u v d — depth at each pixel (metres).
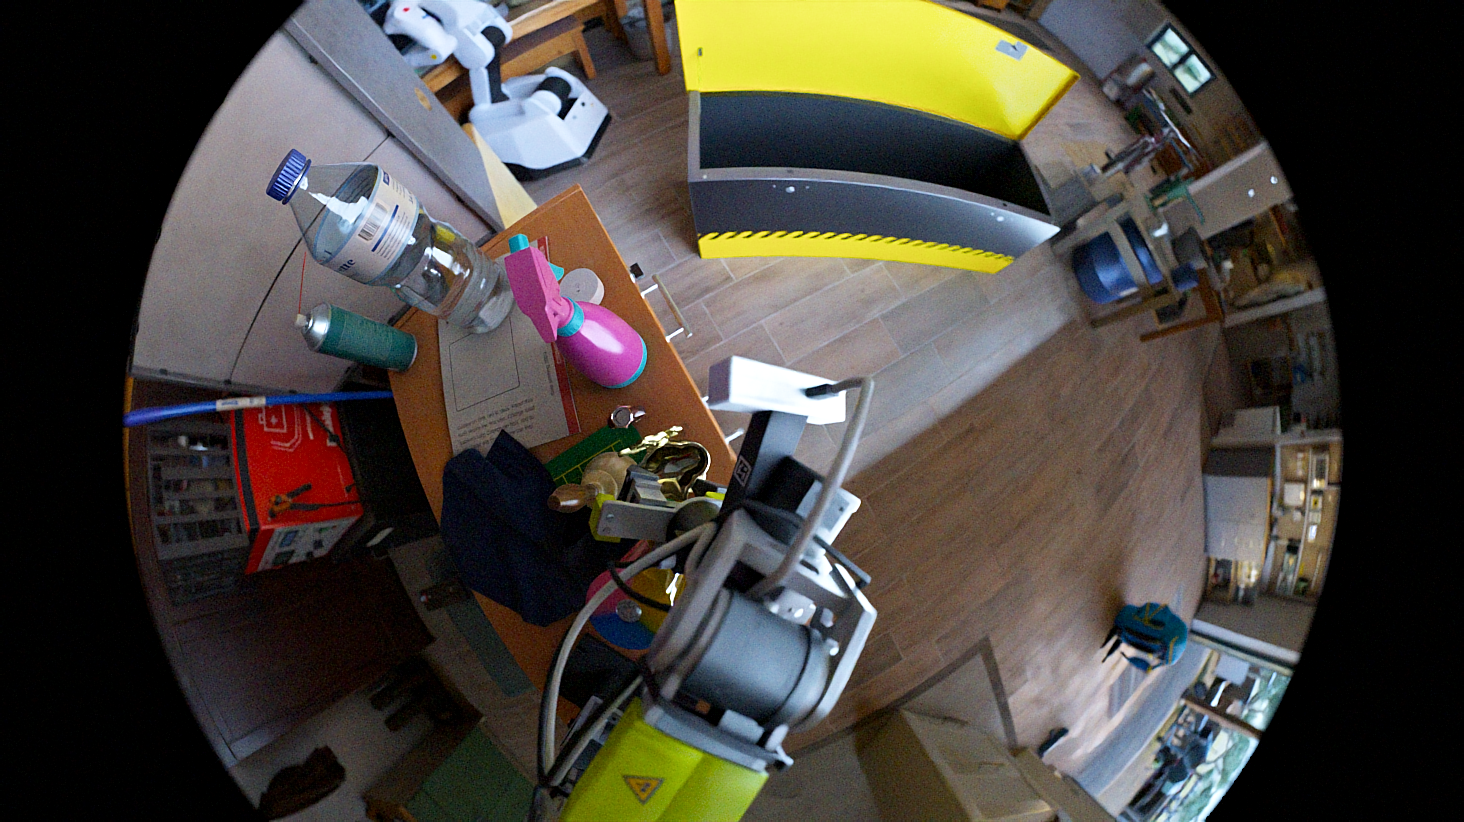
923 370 1.392
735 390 0.191
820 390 0.207
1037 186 0.956
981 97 0.805
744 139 1.232
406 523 0.895
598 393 0.441
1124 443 1.382
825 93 0.952
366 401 0.830
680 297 1.402
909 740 1.131
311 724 0.514
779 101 1.012
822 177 0.914
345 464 0.679
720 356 1.393
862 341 1.396
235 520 0.262
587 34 1.485
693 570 0.193
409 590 1.353
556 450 0.439
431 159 0.383
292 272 0.307
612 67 1.462
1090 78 1.549
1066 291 1.411
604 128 1.361
